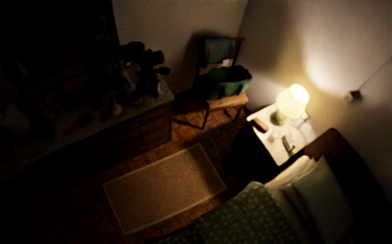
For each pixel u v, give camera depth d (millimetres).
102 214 1525
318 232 988
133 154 1649
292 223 1154
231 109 2248
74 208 1497
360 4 659
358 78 880
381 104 777
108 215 1531
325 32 966
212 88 1562
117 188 1670
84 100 1103
